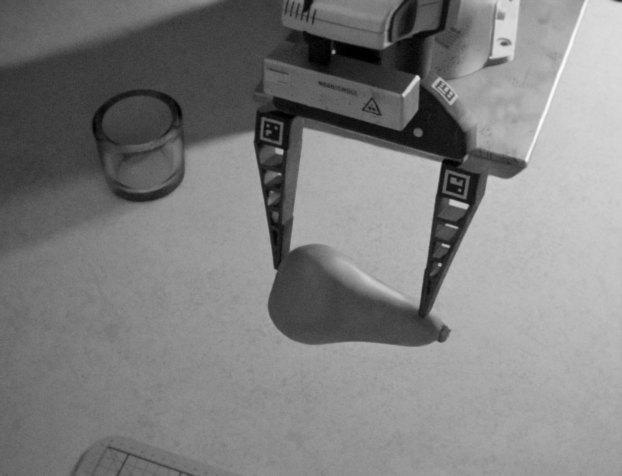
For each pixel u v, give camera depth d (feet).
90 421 3.739
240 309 4.006
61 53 4.761
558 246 4.178
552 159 4.424
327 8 2.366
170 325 3.964
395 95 2.426
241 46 4.779
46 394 3.796
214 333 3.947
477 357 3.900
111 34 4.828
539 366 3.880
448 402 3.797
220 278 4.082
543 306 4.023
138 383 3.827
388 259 4.136
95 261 4.121
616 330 3.967
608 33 4.856
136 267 4.107
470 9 4.456
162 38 4.810
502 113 4.506
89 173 4.366
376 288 2.886
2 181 4.343
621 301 4.038
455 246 2.767
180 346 3.914
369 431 3.732
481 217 4.252
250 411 3.771
